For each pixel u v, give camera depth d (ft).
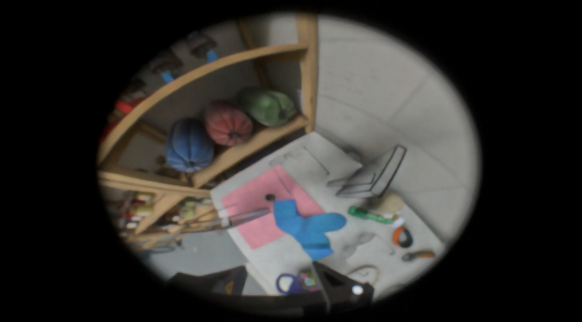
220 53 0.788
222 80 1.177
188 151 0.893
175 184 0.961
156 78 0.603
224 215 0.999
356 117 0.920
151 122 0.978
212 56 0.373
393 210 0.600
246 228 0.895
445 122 0.313
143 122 0.850
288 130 1.416
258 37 0.686
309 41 0.431
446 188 0.473
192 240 3.083
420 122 0.454
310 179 1.071
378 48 0.286
